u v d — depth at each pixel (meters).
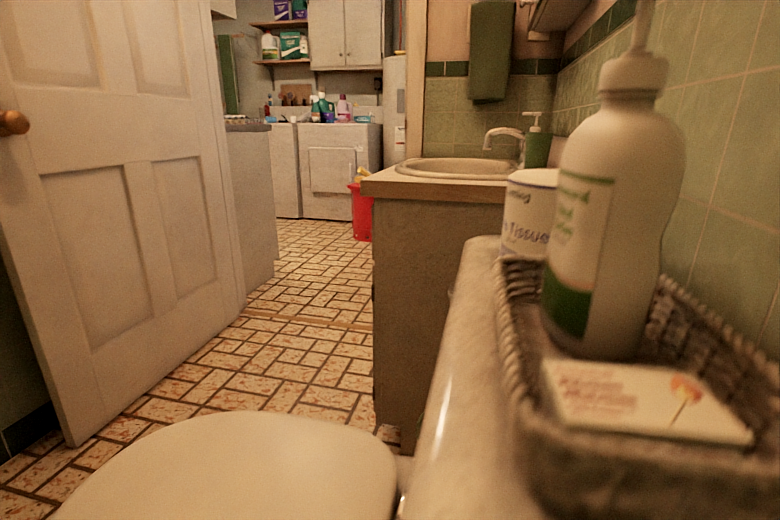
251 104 4.421
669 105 0.439
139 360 1.333
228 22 4.186
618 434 0.169
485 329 0.297
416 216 0.897
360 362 1.580
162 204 1.393
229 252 1.795
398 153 3.678
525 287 0.335
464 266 0.442
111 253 1.200
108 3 1.123
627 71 0.211
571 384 0.191
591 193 0.220
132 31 1.216
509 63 1.222
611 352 0.238
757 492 0.129
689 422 0.167
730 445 0.162
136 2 1.217
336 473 0.564
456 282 0.407
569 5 0.940
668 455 0.132
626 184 0.206
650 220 0.212
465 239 0.887
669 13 0.459
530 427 0.146
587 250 0.229
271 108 4.160
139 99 1.254
